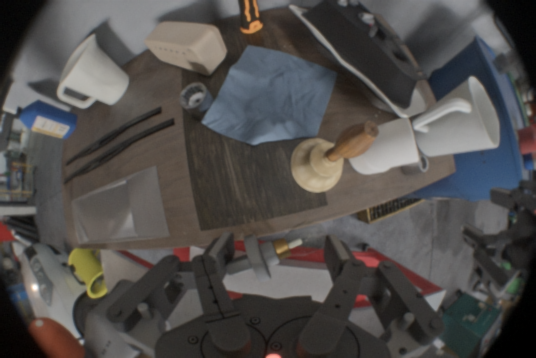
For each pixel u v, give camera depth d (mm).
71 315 499
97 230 278
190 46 198
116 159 286
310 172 225
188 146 274
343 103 267
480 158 214
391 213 916
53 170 1331
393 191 251
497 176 161
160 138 281
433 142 206
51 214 1287
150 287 58
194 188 269
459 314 550
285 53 277
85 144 300
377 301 67
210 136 273
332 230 1078
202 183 268
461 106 106
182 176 273
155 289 59
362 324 321
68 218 291
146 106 290
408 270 551
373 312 323
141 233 269
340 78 270
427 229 1017
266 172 264
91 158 294
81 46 149
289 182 261
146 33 260
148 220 270
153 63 299
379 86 213
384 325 51
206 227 263
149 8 194
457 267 929
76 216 286
